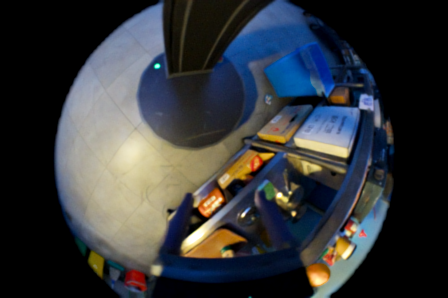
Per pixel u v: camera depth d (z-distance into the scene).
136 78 0.534
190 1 0.076
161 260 0.060
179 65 0.364
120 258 0.790
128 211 0.745
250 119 0.933
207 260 0.065
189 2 0.079
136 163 0.696
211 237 0.466
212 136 0.602
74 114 0.359
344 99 0.506
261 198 0.150
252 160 0.714
